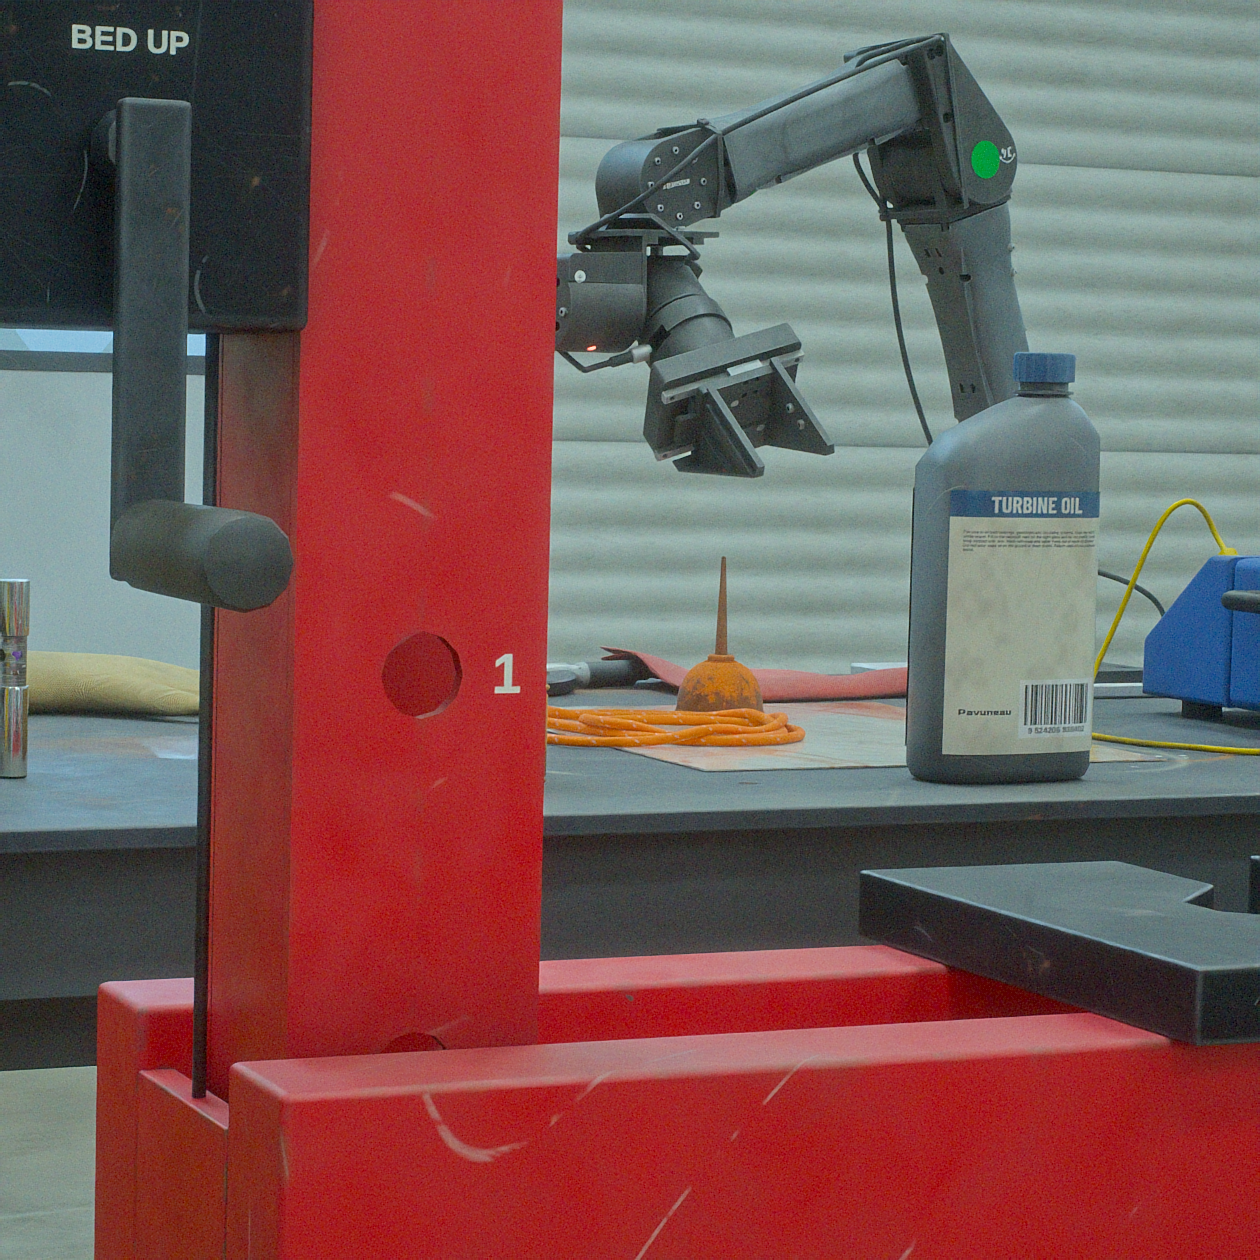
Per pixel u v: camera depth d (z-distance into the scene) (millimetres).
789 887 1776
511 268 1021
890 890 1234
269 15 975
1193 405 6169
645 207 2239
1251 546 6230
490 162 1016
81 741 1952
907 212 2409
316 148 994
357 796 1014
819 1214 1024
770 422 2231
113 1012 1106
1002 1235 1051
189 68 966
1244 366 6207
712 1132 1008
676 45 5715
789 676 2337
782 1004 1173
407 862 1022
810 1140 1021
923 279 5932
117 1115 1102
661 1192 1002
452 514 1019
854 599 5906
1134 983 1088
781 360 2213
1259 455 6229
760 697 2188
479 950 1033
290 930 1008
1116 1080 1064
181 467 945
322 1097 958
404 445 1011
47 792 1706
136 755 1886
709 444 2200
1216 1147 1081
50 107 951
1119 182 6072
